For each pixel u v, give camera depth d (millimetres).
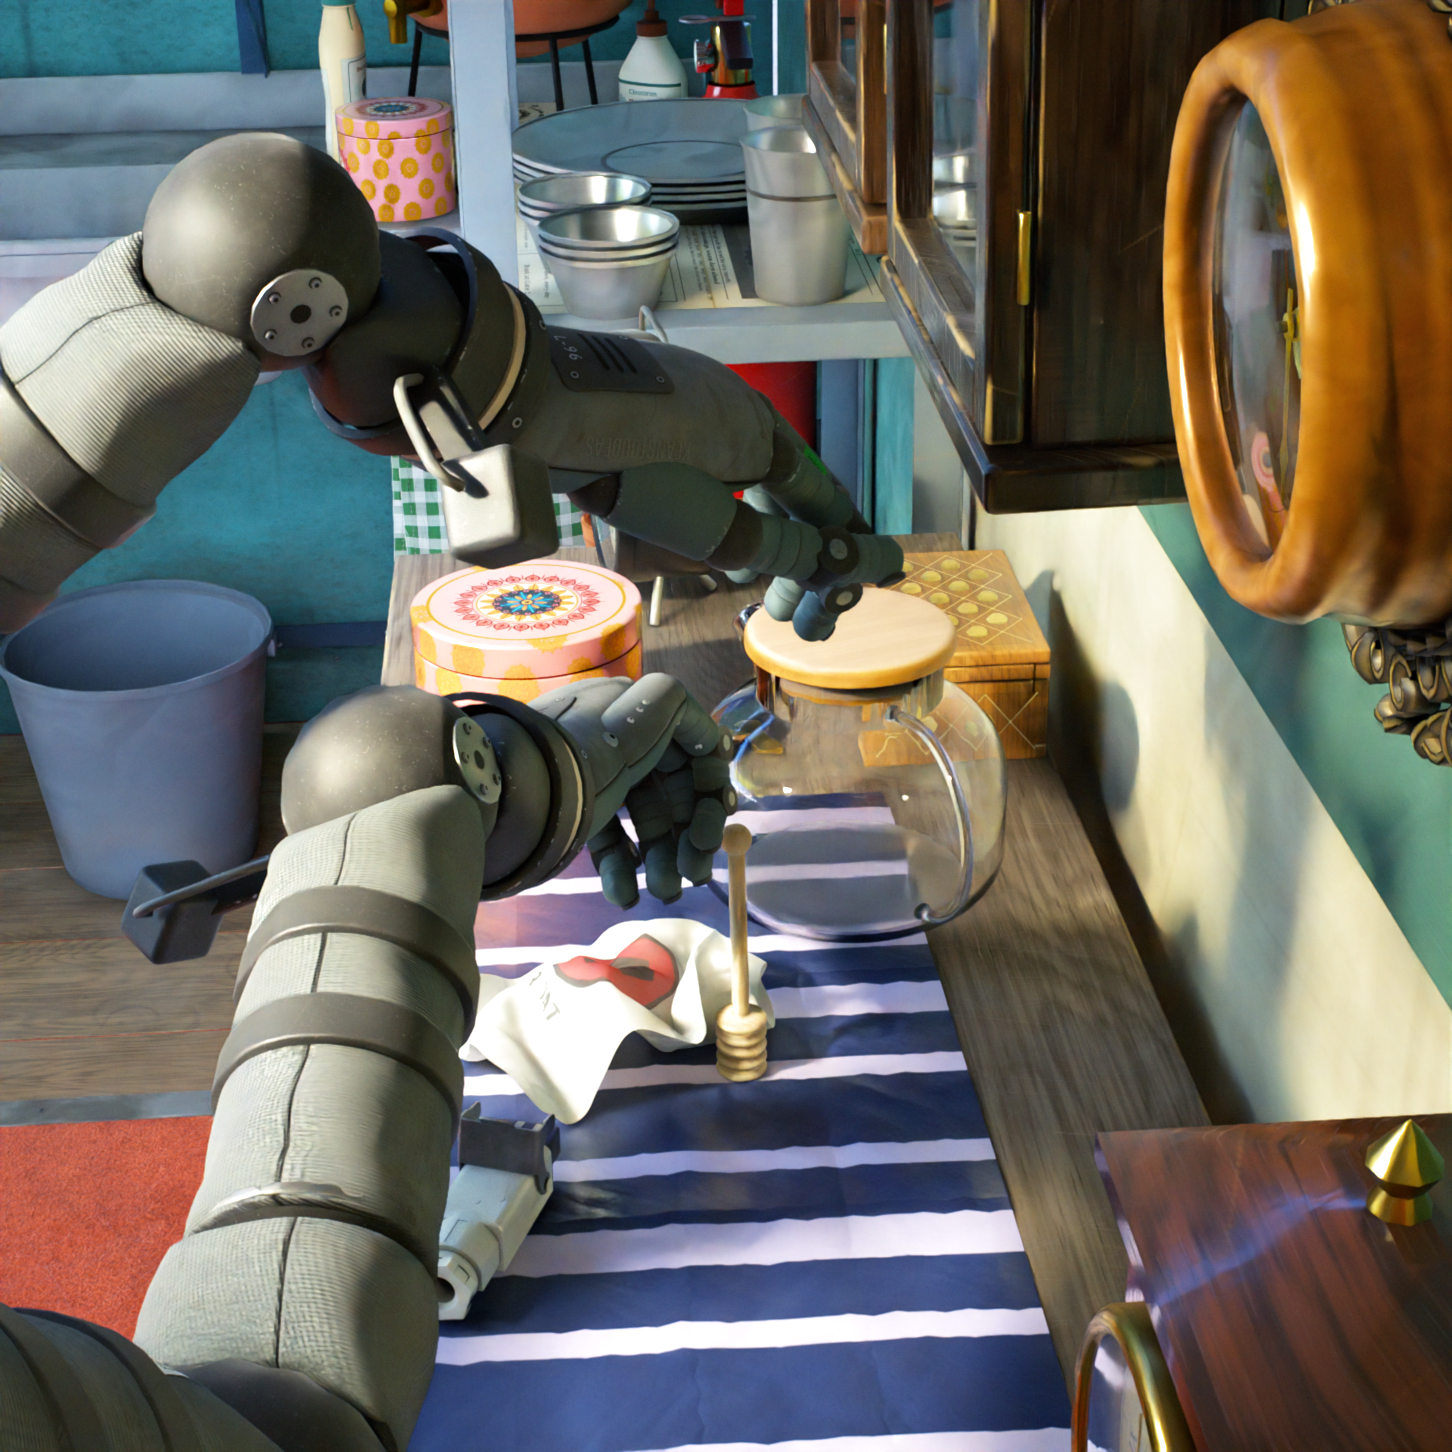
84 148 2604
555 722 788
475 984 658
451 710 709
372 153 2290
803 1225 890
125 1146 2255
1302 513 570
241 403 651
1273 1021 929
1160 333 806
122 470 646
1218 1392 411
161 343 635
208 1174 592
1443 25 568
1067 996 1026
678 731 876
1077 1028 1005
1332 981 854
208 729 2570
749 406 756
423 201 2316
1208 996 1024
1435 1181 419
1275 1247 431
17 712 2598
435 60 2698
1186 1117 949
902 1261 871
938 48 984
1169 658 1064
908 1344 832
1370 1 592
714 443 740
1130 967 1046
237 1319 547
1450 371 546
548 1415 804
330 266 637
